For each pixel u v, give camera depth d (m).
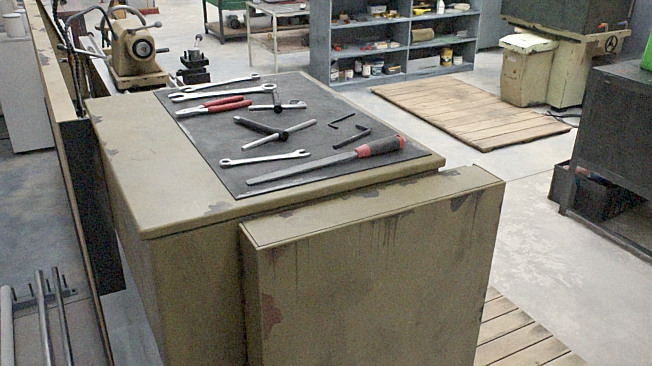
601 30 4.547
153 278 0.889
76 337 2.441
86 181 1.316
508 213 3.430
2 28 3.940
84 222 1.355
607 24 4.523
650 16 5.581
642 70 2.981
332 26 5.110
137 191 0.939
